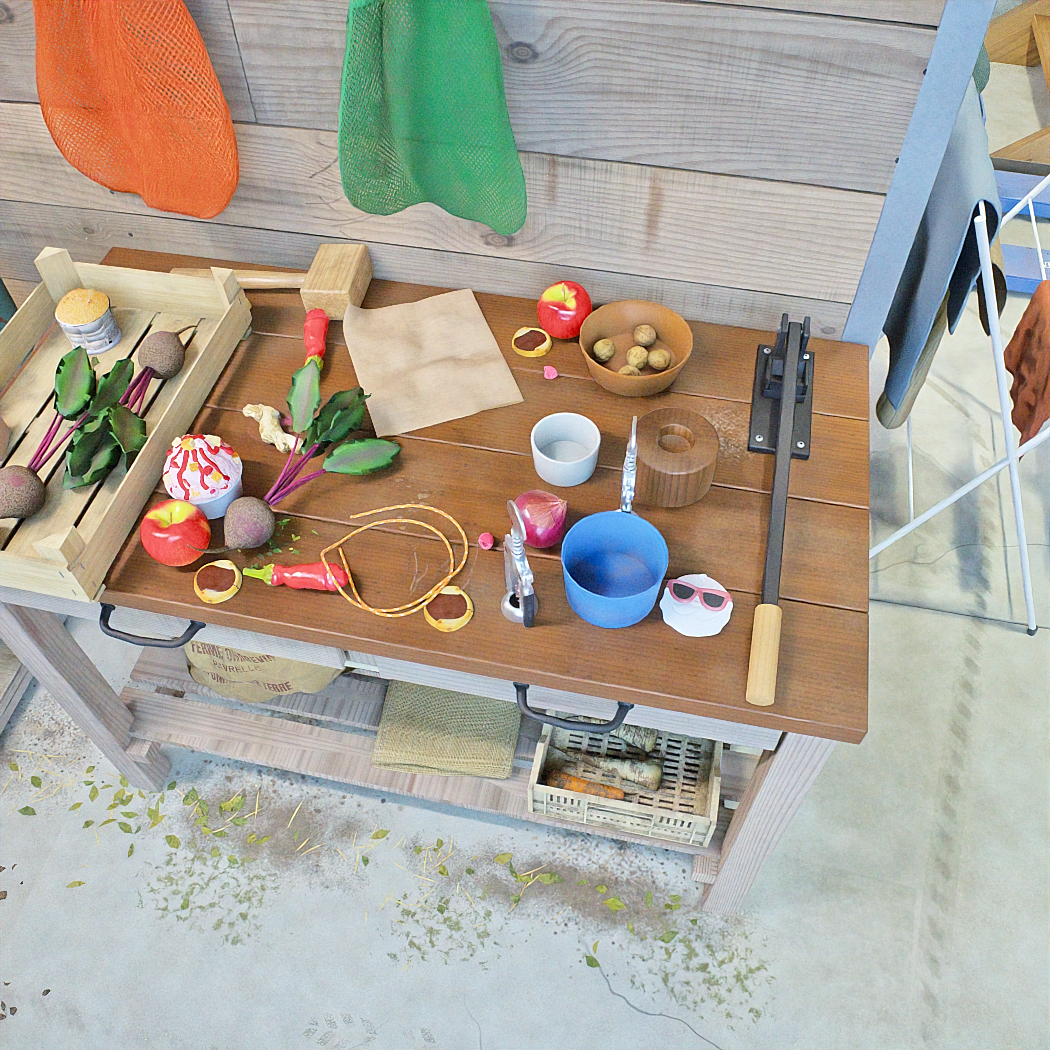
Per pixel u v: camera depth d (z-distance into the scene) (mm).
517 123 1231
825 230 1259
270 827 1822
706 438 1183
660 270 1367
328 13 1163
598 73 1155
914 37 1042
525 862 1779
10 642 1412
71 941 1696
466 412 1303
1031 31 3444
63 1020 1616
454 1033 1605
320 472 1204
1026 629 2070
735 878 1551
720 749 1594
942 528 2238
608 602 1048
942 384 2523
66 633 1474
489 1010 1627
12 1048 1588
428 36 1106
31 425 1291
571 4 1095
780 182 1221
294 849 1796
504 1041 1597
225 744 1691
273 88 1262
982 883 1745
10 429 1283
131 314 1421
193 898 1743
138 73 1210
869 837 1801
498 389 1327
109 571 1153
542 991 1645
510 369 1361
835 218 1242
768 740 1144
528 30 1130
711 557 1158
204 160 1302
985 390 2509
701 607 1102
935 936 1690
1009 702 1966
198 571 1143
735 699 1044
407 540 1177
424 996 1641
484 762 1624
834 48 1071
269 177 1380
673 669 1067
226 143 1244
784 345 1381
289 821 1829
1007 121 3309
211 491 1150
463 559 1154
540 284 1435
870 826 1814
